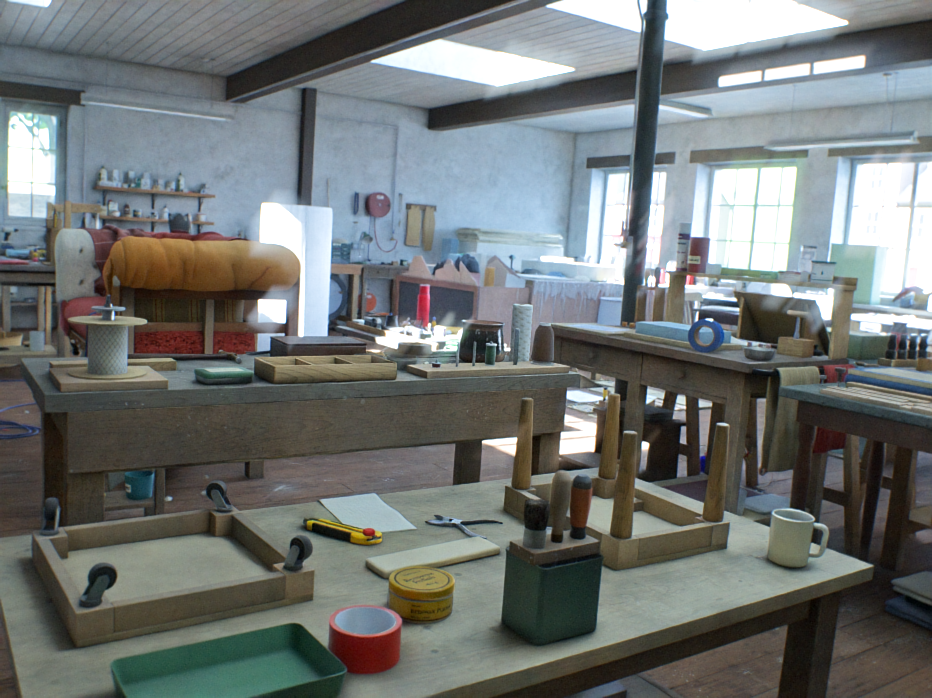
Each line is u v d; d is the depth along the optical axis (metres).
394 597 1.301
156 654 1.064
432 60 8.993
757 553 1.689
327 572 1.459
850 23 6.003
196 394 1.686
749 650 2.600
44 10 7.097
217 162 9.959
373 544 1.609
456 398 2.035
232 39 7.913
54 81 8.869
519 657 1.198
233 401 1.730
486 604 1.372
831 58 6.376
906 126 8.515
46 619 1.205
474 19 5.648
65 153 9.274
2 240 8.815
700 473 4.751
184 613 1.215
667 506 1.826
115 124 9.273
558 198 12.850
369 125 10.969
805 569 1.613
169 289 3.550
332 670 1.085
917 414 2.527
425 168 11.515
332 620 1.157
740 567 1.606
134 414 1.623
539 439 2.217
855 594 3.098
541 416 2.190
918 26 5.792
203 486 3.915
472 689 1.120
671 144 11.238
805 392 2.852
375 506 1.834
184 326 3.647
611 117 11.114
